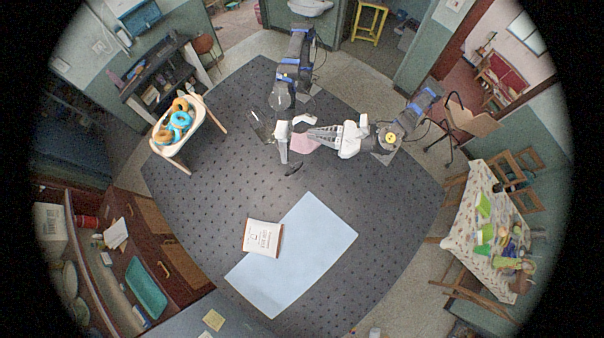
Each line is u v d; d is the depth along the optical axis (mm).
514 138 907
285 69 429
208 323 477
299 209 746
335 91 1931
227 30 2495
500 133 1044
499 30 1313
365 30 2436
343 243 700
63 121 1035
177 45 1158
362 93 1929
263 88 946
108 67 843
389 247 689
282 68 429
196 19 1340
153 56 1172
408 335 1069
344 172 796
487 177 829
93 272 436
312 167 804
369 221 729
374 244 707
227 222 731
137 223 805
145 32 957
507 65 1558
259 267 670
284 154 567
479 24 1548
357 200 758
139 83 1057
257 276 657
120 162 1710
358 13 1717
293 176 792
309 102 910
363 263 673
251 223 703
